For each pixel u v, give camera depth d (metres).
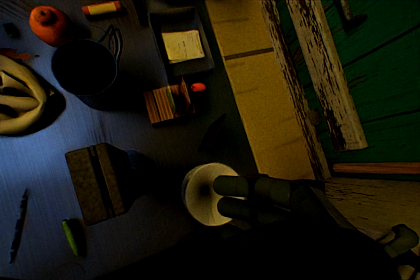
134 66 0.485
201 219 0.380
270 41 0.583
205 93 0.521
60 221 0.418
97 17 0.477
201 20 0.501
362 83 0.401
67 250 0.416
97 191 0.221
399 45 0.333
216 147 0.513
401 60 0.336
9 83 0.376
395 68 0.346
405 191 0.350
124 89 0.463
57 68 0.358
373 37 0.363
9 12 0.436
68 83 0.398
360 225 0.291
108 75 0.467
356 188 0.424
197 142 0.503
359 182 0.451
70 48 0.366
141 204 0.458
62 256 0.413
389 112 0.372
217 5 0.554
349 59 0.411
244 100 0.545
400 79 0.344
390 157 0.392
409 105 0.342
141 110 0.479
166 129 0.488
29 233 0.404
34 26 0.391
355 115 0.424
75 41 0.358
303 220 0.063
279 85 0.575
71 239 0.400
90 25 0.471
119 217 0.445
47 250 0.408
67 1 0.465
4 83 0.374
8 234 0.397
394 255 0.168
